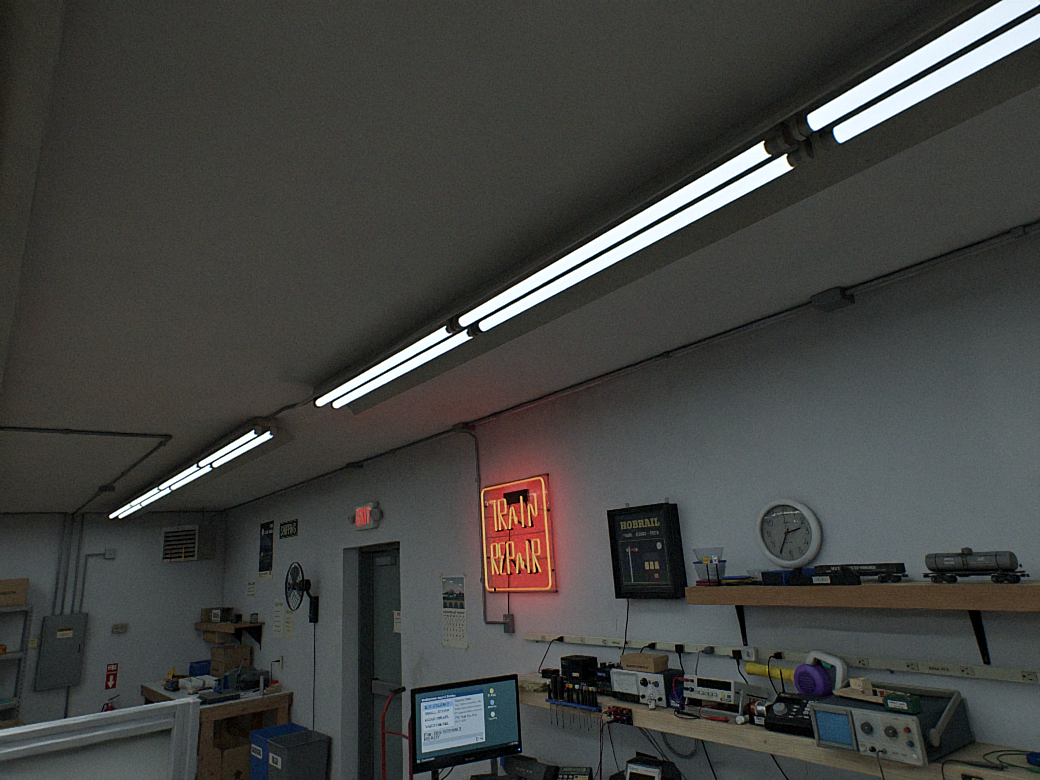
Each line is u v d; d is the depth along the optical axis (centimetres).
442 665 430.4
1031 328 203.5
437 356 261.4
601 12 110.7
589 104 132.4
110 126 130.7
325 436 431.5
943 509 216.2
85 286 197.7
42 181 146.9
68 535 741.1
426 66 119.8
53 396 304.8
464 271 203.1
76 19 106.5
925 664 214.2
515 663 373.7
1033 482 199.1
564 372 320.2
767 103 136.1
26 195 133.5
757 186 148.0
